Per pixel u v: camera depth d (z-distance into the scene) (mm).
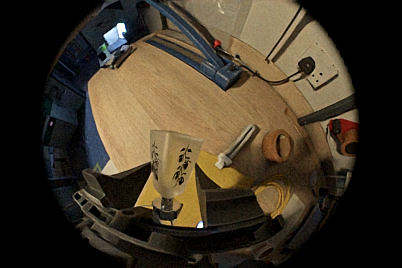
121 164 232
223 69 271
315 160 250
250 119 285
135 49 362
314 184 212
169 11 177
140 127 263
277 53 221
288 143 226
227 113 285
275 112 298
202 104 288
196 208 215
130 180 71
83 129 1063
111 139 248
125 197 60
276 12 93
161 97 289
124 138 252
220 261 169
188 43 371
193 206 216
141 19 474
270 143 225
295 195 218
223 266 150
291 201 212
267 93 317
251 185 234
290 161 255
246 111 290
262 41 227
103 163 977
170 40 408
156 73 314
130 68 322
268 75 303
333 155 174
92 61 1580
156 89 296
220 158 226
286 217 192
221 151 258
